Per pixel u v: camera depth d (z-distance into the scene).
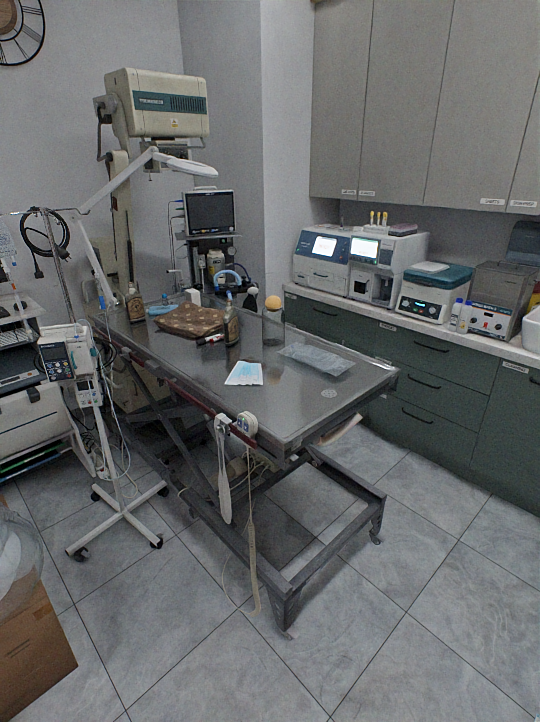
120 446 2.469
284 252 2.698
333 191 2.520
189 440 2.240
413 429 2.381
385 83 2.070
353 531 1.662
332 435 1.341
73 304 2.591
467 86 1.810
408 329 2.183
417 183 2.117
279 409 1.274
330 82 2.293
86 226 2.489
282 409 1.274
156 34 2.402
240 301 2.951
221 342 1.735
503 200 1.852
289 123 2.368
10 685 1.290
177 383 1.518
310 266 2.607
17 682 1.305
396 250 2.101
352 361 1.563
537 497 1.959
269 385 1.408
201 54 2.413
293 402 1.310
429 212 2.471
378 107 2.137
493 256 2.285
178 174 2.791
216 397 1.322
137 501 2.064
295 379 1.446
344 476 1.945
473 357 1.965
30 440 2.090
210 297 2.269
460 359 2.018
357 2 2.041
